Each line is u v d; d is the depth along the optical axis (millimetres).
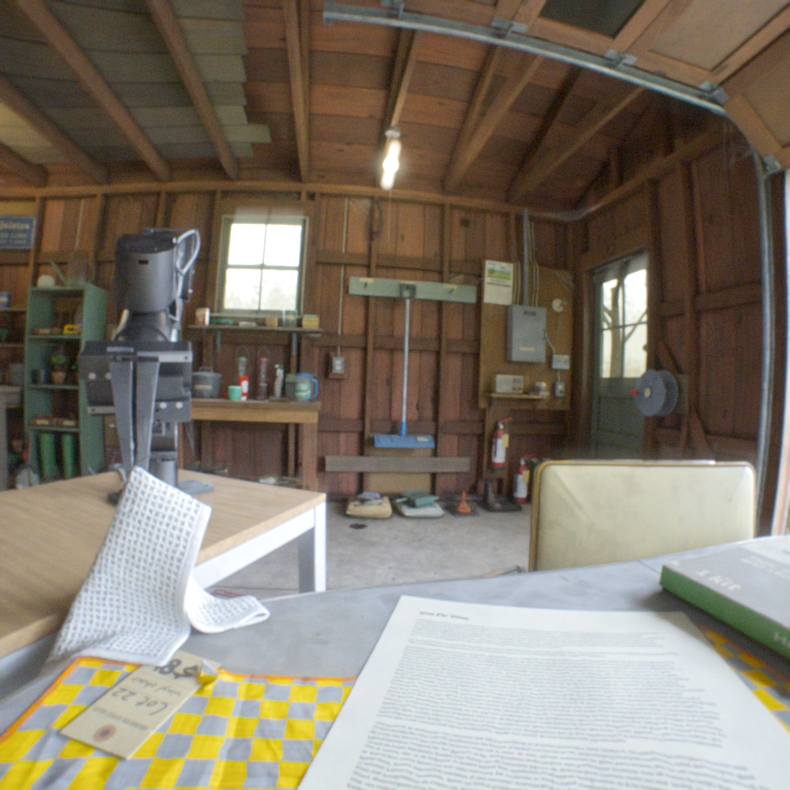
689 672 251
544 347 3543
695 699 223
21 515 498
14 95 1985
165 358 348
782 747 187
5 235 2890
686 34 1332
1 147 2488
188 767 173
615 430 3281
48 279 2714
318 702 239
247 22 2104
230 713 217
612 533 575
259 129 2677
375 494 3280
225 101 2309
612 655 284
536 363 3666
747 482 570
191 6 1563
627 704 226
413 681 265
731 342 2111
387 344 3518
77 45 1731
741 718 205
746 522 560
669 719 209
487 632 334
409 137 3091
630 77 1533
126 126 2300
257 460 3438
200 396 2971
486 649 308
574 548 578
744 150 1915
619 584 414
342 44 2302
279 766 182
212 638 299
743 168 1932
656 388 2453
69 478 2804
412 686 260
